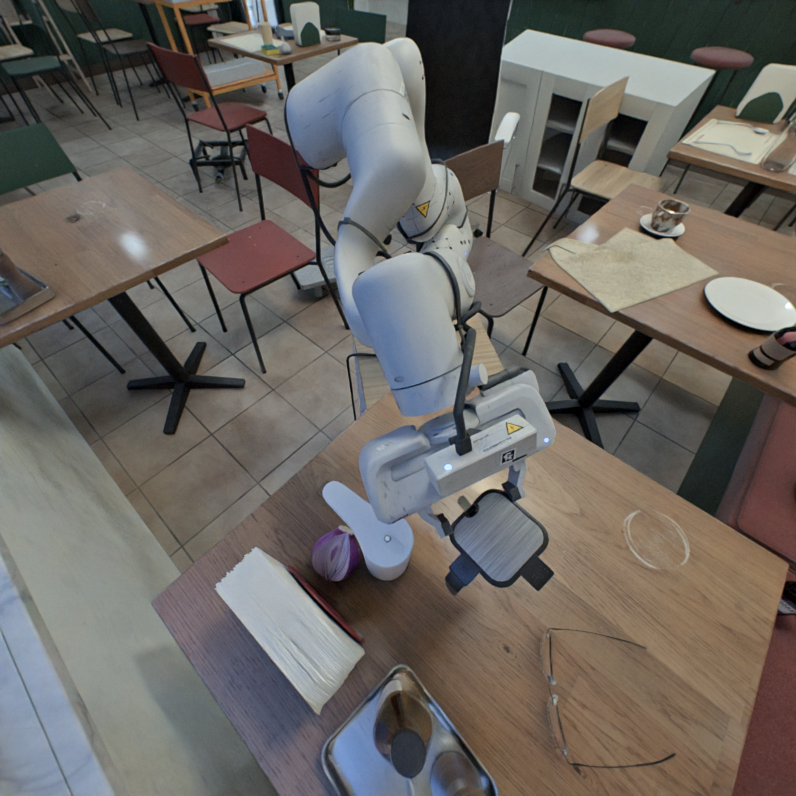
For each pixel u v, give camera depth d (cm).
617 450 149.3
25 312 84.2
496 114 237.1
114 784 41.2
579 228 107.3
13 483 77.9
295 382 168.0
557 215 253.9
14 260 96.2
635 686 46.3
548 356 178.5
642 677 46.8
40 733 43.0
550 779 41.4
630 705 45.2
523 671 47.0
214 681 46.2
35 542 68.2
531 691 45.9
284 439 150.9
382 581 52.9
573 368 174.2
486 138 161.2
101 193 116.8
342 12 263.0
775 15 224.4
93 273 93.3
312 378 169.4
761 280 93.9
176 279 210.2
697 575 53.7
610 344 183.4
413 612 50.7
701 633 49.6
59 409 154.0
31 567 61.9
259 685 46.0
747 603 51.7
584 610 51.0
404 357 29.1
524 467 35.8
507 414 33.7
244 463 144.6
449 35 135.3
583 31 285.7
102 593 73.6
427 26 135.4
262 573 37.9
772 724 66.6
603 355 179.2
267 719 44.2
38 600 57.2
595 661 47.7
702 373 173.1
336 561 50.9
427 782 40.9
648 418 158.3
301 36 216.2
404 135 36.0
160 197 115.7
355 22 262.9
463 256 70.7
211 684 46.0
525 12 301.7
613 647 48.6
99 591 73.3
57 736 42.8
